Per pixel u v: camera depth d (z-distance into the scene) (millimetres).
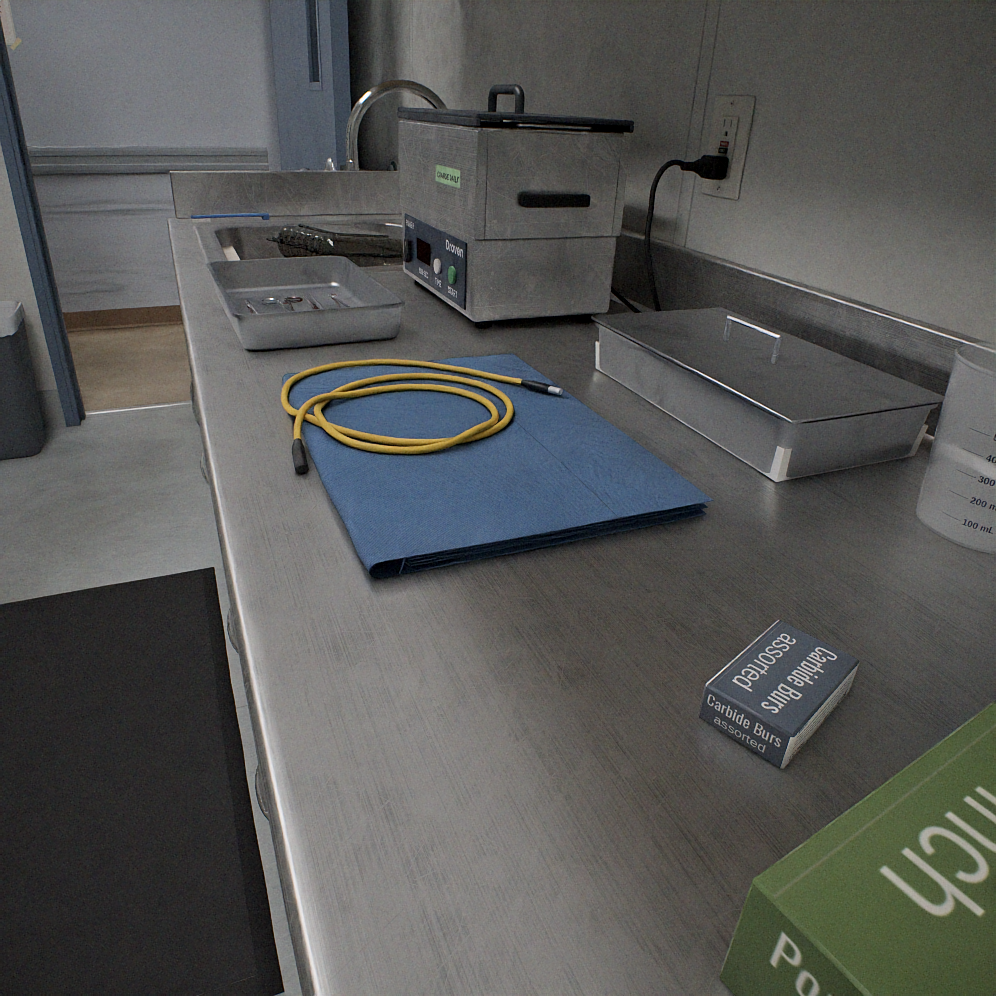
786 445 569
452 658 385
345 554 468
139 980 1060
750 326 691
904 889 218
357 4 2219
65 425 2802
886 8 659
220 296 950
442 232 963
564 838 293
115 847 1250
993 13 574
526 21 1278
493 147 829
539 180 868
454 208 913
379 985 240
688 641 406
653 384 714
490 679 373
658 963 250
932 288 664
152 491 2390
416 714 349
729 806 310
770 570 473
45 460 2552
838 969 198
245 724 1530
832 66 723
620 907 268
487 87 1465
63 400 2760
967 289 634
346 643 392
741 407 601
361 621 409
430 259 1023
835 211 749
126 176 3692
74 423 2813
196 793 1359
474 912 264
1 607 1812
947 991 192
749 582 460
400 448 565
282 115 2529
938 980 194
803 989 211
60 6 3280
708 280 920
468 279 909
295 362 793
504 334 922
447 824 296
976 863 227
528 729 344
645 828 299
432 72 1729
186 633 1760
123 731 1481
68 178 3596
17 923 1122
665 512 520
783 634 379
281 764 319
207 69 3623
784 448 571
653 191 850
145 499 2342
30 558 2022
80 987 1045
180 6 3461
